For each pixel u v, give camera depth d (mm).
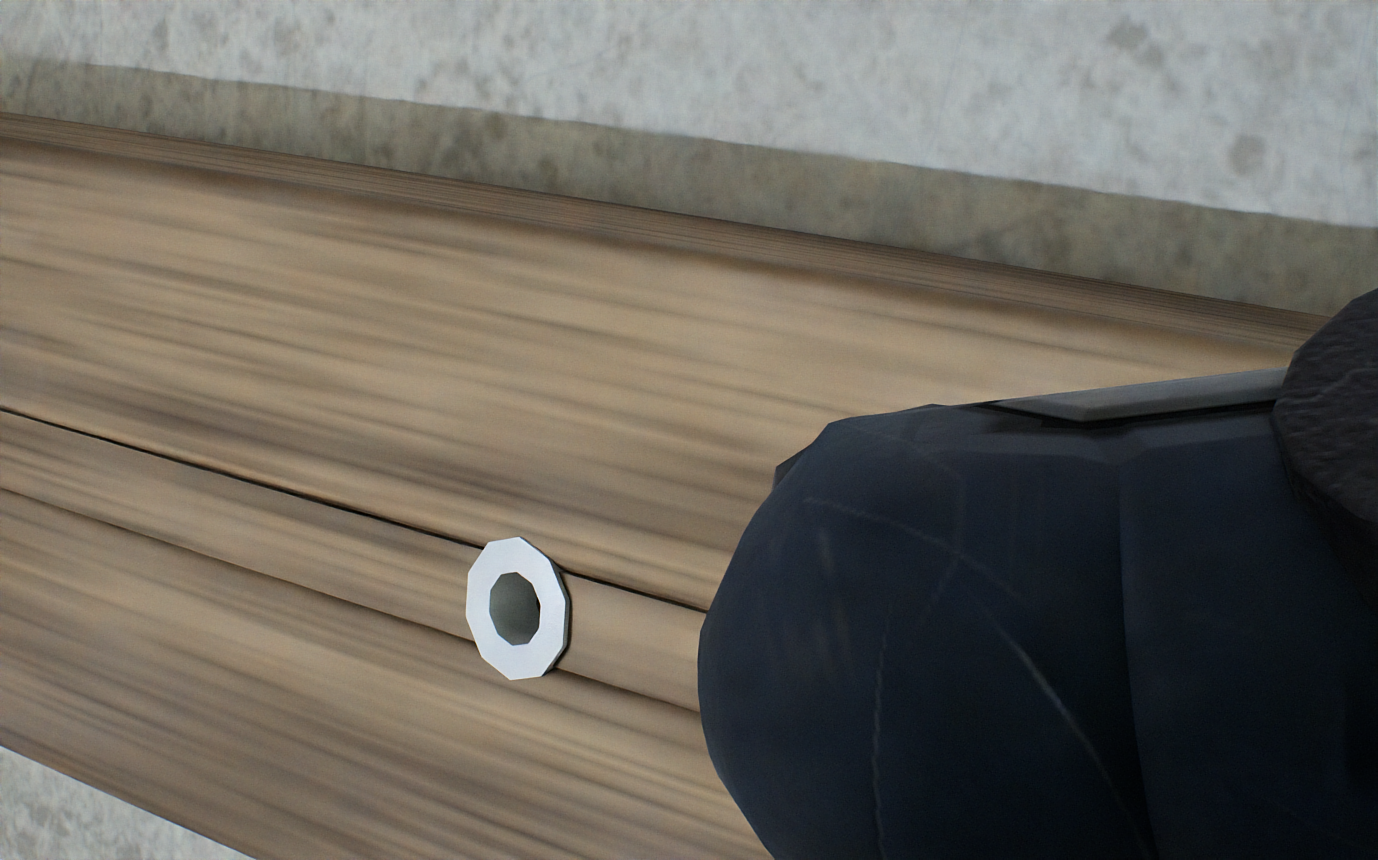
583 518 168
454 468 176
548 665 171
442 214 176
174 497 197
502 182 198
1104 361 142
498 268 172
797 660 58
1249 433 57
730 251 162
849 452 60
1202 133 159
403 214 178
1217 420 58
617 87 190
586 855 170
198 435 194
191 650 196
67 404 205
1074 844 56
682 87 186
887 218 175
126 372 199
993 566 56
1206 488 56
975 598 56
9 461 211
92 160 201
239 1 217
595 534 168
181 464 196
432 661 179
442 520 177
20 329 208
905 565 57
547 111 195
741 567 60
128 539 201
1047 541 56
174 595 197
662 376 163
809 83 178
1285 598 54
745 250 163
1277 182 156
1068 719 55
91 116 232
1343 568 54
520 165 197
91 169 201
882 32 174
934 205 172
